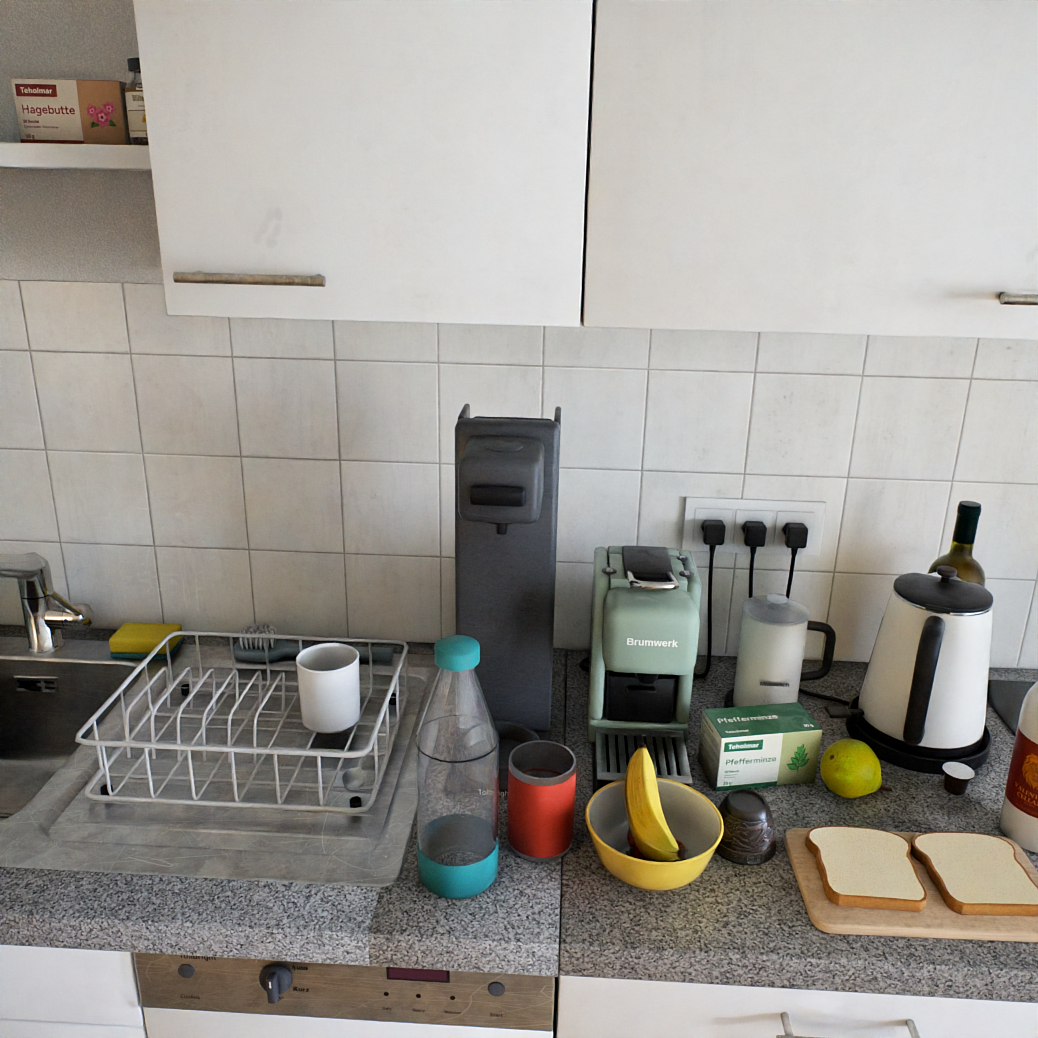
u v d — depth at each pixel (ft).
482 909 3.099
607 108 3.003
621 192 3.086
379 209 3.145
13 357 4.480
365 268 3.213
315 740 4.064
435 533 4.673
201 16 2.974
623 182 3.076
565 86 2.988
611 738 3.872
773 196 3.066
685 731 3.955
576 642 4.838
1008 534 4.519
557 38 2.942
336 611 4.850
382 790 3.739
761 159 3.030
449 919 3.054
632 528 4.609
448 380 4.407
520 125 3.033
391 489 4.607
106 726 4.078
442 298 3.234
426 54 2.977
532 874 3.262
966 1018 3.134
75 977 3.282
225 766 3.870
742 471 4.482
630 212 3.106
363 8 2.942
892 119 2.970
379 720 3.671
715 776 3.731
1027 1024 3.129
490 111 3.024
